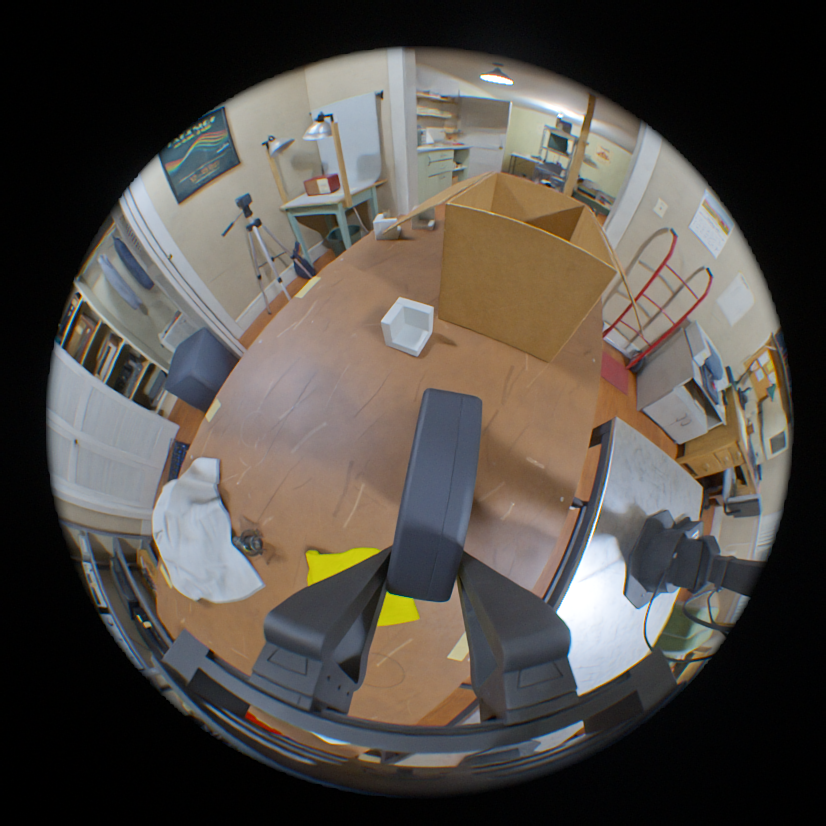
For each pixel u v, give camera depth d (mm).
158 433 1020
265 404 336
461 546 82
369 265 439
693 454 891
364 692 184
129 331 698
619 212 562
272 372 355
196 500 248
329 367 354
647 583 207
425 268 431
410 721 155
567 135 645
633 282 892
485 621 51
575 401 331
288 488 294
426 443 94
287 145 556
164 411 1214
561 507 281
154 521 200
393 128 617
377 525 280
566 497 285
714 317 480
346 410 330
